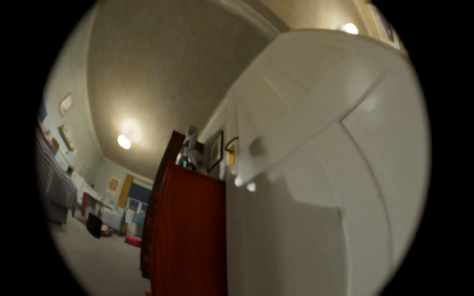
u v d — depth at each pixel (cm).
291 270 17.9
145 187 372.9
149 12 53.0
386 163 8.9
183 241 36.6
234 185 53.1
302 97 37.2
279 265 21.2
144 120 199.6
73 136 86.6
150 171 351.6
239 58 134.9
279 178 35.3
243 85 97.4
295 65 46.3
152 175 372.7
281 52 64.5
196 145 183.4
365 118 15.5
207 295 24.8
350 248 9.8
